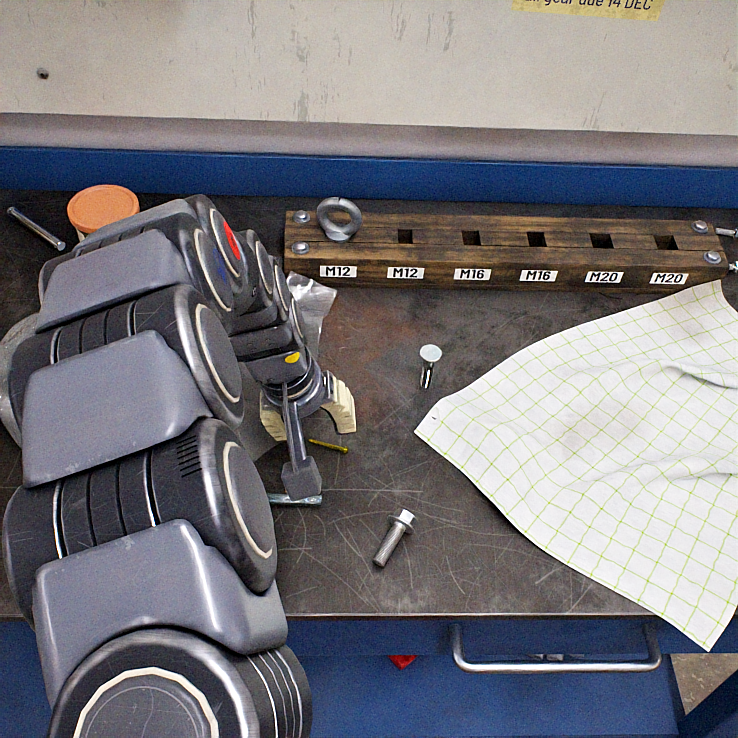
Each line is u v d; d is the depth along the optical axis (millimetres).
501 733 1158
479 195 1044
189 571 215
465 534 753
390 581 720
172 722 198
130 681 203
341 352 882
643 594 724
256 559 233
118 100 891
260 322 515
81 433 238
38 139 978
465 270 926
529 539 749
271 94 890
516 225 959
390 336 900
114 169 999
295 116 912
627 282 949
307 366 642
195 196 363
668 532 764
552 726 1168
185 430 234
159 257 285
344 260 911
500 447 783
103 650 209
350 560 730
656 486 789
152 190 1025
